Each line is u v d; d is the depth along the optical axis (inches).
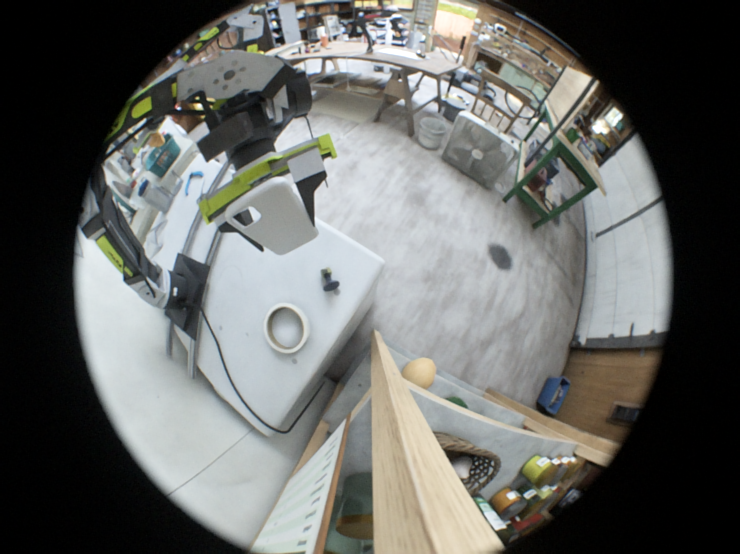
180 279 11.44
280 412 12.01
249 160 5.92
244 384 12.33
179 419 6.96
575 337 42.95
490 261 49.74
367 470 8.20
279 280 14.14
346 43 39.60
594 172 18.31
